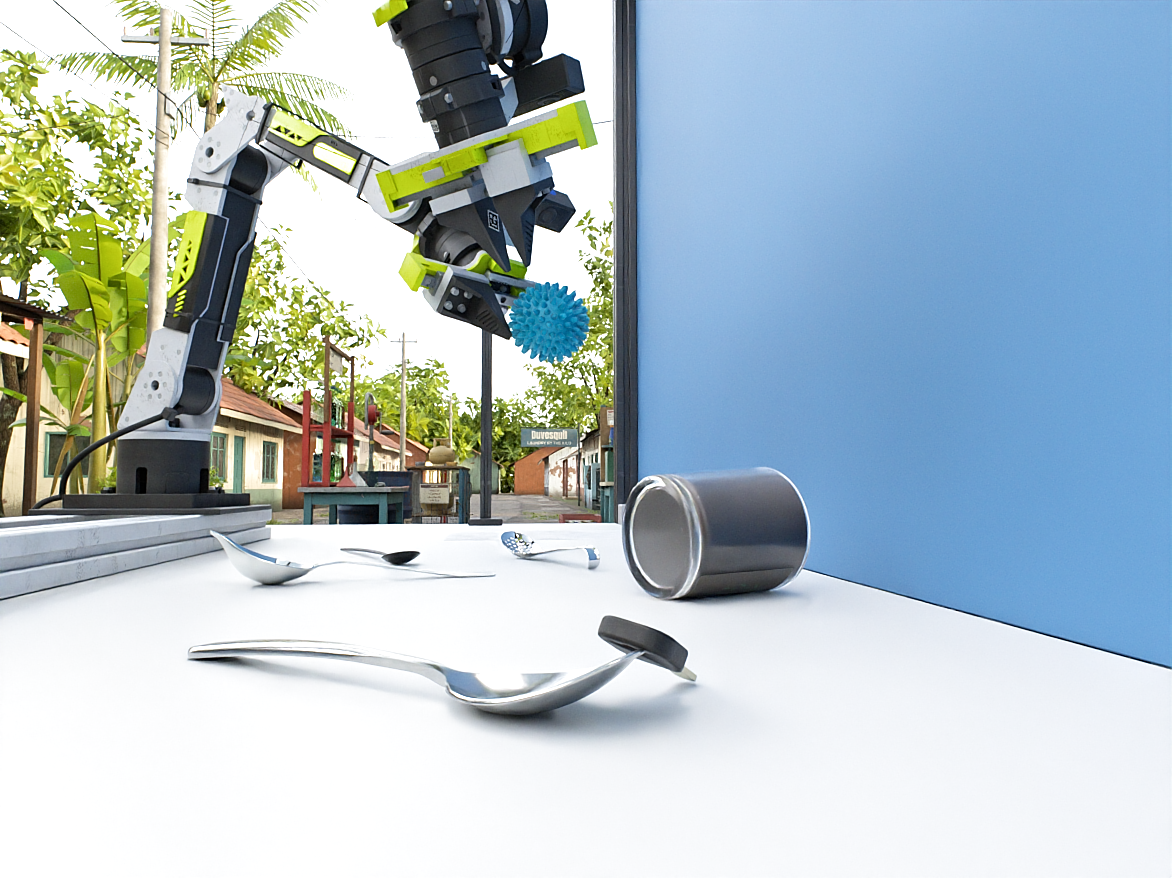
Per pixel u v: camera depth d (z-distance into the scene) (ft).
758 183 2.600
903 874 0.469
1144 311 1.039
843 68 1.958
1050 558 1.213
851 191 1.910
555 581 1.912
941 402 1.515
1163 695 0.868
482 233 2.067
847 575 1.920
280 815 0.554
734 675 0.962
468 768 0.646
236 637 1.207
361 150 2.936
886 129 1.738
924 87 1.582
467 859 0.488
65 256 41.639
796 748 0.694
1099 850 0.499
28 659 1.054
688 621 1.346
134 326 40.688
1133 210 1.058
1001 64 1.339
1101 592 1.110
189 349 2.883
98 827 0.534
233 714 0.799
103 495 2.754
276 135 2.760
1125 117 1.072
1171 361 0.997
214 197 2.860
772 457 2.452
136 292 39.241
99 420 39.832
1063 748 0.693
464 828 0.532
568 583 1.873
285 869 0.476
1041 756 0.673
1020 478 1.284
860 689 0.895
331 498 16.724
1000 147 1.340
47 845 0.508
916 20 1.614
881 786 0.606
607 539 3.418
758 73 2.606
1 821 0.544
